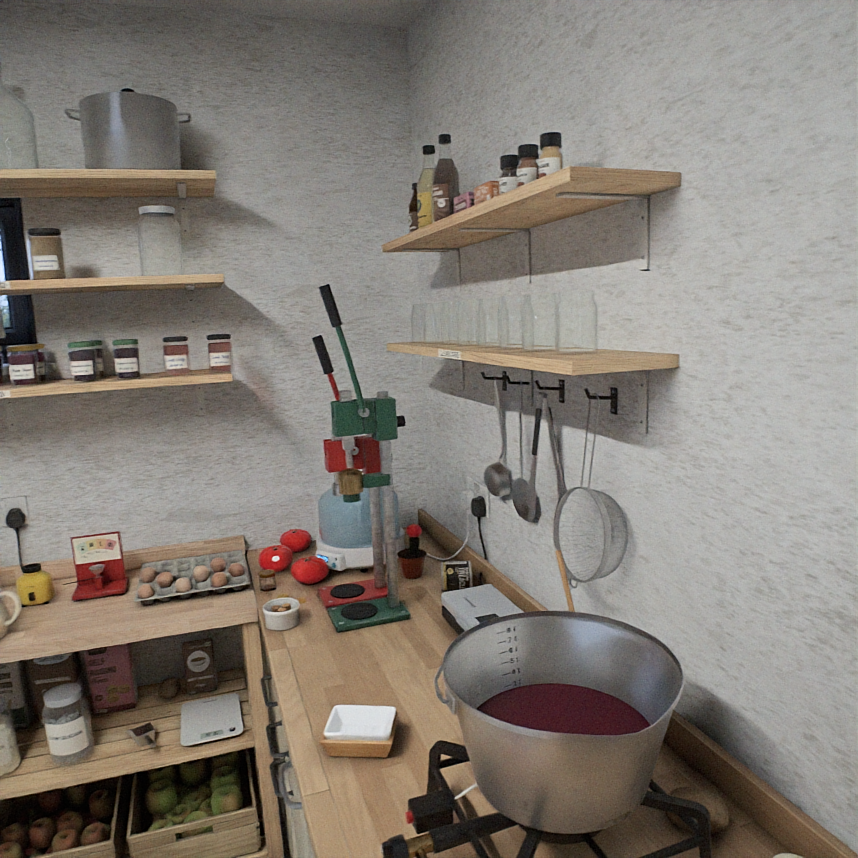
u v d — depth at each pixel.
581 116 1.243
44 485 1.947
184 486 2.085
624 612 1.268
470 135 1.725
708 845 0.824
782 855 0.792
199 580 1.847
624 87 1.113
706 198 0.964
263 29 1.961
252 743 1.807
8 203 1.935
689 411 1.046
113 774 1.691
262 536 2.192
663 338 1.088
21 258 1.960
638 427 1.165
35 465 1.931
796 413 0.852
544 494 1.532
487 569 1.799
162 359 2.008
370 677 1.373
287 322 2.117
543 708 0.960
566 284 1.356
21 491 1.928
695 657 1.083
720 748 1.005
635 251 1.134
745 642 0.973
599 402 1.209
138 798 1.975
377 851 0.911
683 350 1.045
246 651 1.759
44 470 1.942
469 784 1.041
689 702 1.106
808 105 0.785
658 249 1.077
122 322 1.955
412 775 1.068
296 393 2.160
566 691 1.001
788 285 0.844
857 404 0.767
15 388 1.662
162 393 2.022
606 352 1.150
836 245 0.772
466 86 1.718
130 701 1.966
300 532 2.127
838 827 0.834
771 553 0.912
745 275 0.910
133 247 1.935
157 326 1.989
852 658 0.800
